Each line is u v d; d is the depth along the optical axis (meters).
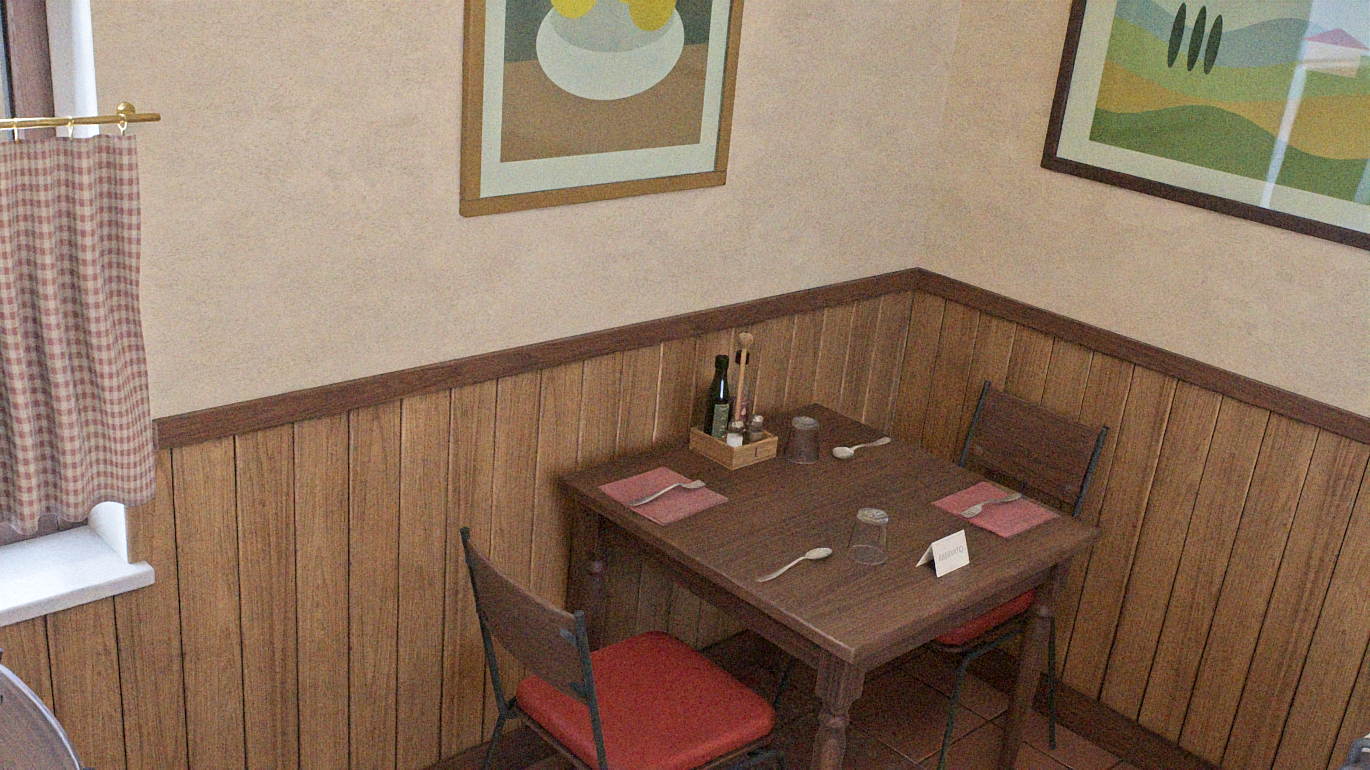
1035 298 3.241
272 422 2.278
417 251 2.388
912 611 2.374
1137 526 3.162
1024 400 3.321
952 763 3.224
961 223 3.353
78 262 1.927
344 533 2.489
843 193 3.163
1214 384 2.933
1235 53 2.768
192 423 2.175
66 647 2.177
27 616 2.075
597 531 2.750
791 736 3.262
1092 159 3.047
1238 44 2.760
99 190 1.928
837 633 2.280
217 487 2.270
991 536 2.684
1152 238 2.993
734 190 2.901
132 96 1.954
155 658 2.299
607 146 2.595
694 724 2.489
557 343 2.668
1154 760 3.236
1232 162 2.817
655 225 2.773
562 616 2.139
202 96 2.025
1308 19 2.652
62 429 1.984
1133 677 3.250
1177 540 3.094
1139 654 3.226
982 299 3.328
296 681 2.528
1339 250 2.707
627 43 2.543
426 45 2.260
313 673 2.549
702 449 2.911
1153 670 3.206
